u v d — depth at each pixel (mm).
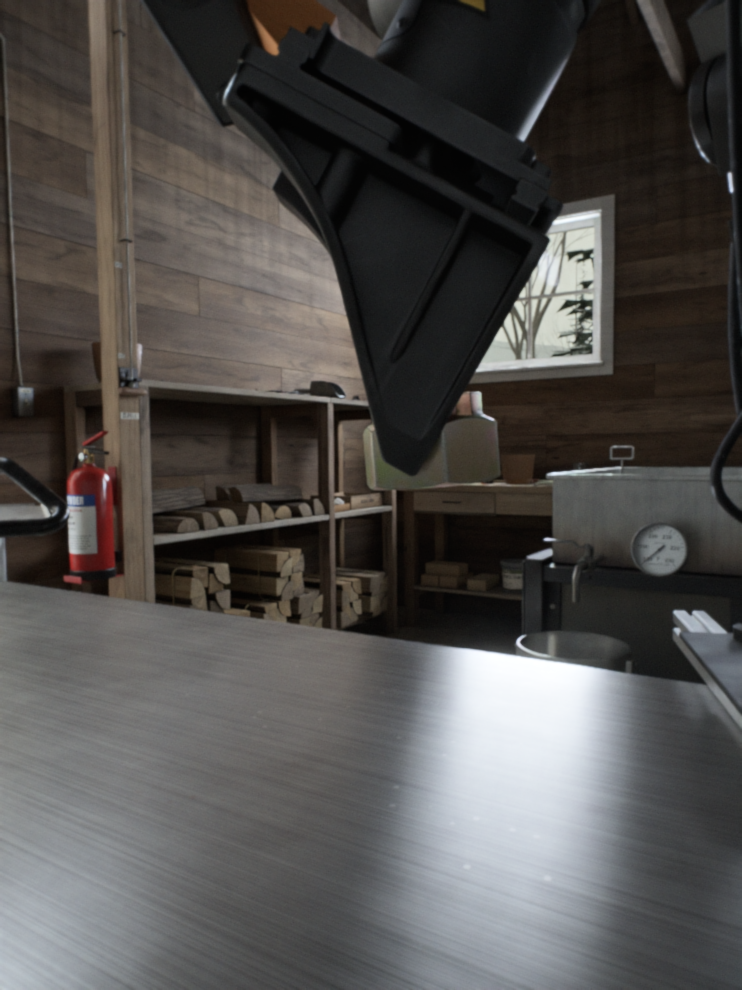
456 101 220
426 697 567
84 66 2924
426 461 237
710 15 417
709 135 433
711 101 423
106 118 2505
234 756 461
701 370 3880
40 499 1284
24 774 438
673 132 3880
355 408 4148
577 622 1936
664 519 1822
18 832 371
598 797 401
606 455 4174
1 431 2669
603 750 464
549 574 1944
